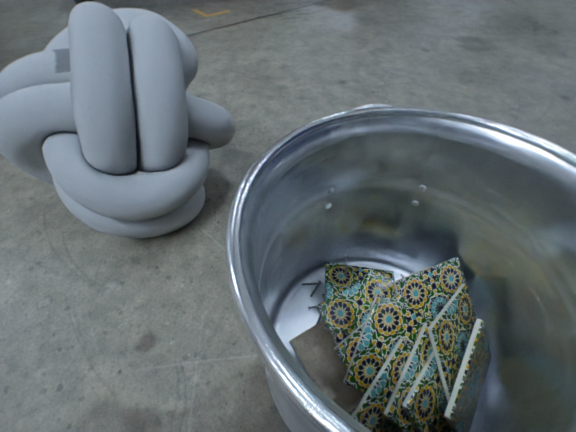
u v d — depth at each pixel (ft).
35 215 1.974
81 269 1.717
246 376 1.367
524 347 1.125
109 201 1.383
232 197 2.099
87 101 1.211
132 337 1.474
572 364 0.892
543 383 0.979
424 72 3.406
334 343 1.357
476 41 4.028
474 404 1.185
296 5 4.976
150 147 1.400
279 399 1.018
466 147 1.093
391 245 1.607
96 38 1.210
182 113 1.414
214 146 1.914
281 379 0.512
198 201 1.882
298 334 1.472
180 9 4.777
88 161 1.356
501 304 1.255
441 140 1.113
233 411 1.280
